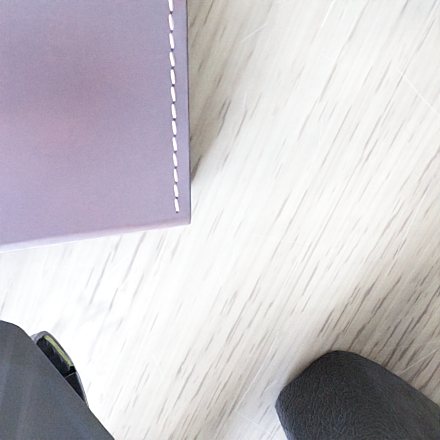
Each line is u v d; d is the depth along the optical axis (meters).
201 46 0.195
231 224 0.224
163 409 0.256
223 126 0.208
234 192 0.219
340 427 0.239
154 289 0.230
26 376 0.151
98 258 0.220
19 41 0.173
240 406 0.263
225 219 0.223
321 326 0.253
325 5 0.197
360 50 0.205
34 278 0.218
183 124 0.193
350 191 0.228
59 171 0.191
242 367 0.254
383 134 0.220
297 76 0.205
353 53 0.205
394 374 0.268
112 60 0.180
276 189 0.222
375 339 0.262
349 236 0.236
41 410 0.147
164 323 0.237
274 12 0.195
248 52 0.198
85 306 0.227
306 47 0.201
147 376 0.247
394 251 0.244
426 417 0.259
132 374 0.245
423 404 0.268
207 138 0.208
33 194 0.193
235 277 0.234
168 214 0.205
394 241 0.242
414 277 0.251
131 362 0.242
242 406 0.263
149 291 0.230
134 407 0.252
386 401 0.246
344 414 0.240
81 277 0.222
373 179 0.228
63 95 0.181
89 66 0.179
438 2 0.203
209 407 0.260
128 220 0.203
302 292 0.244
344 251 0.239
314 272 0.241
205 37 0.194
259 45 0.198
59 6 0.171
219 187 0.217
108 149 0.191
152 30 0.178
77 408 0.149
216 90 0.202
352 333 0.258
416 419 0.250
